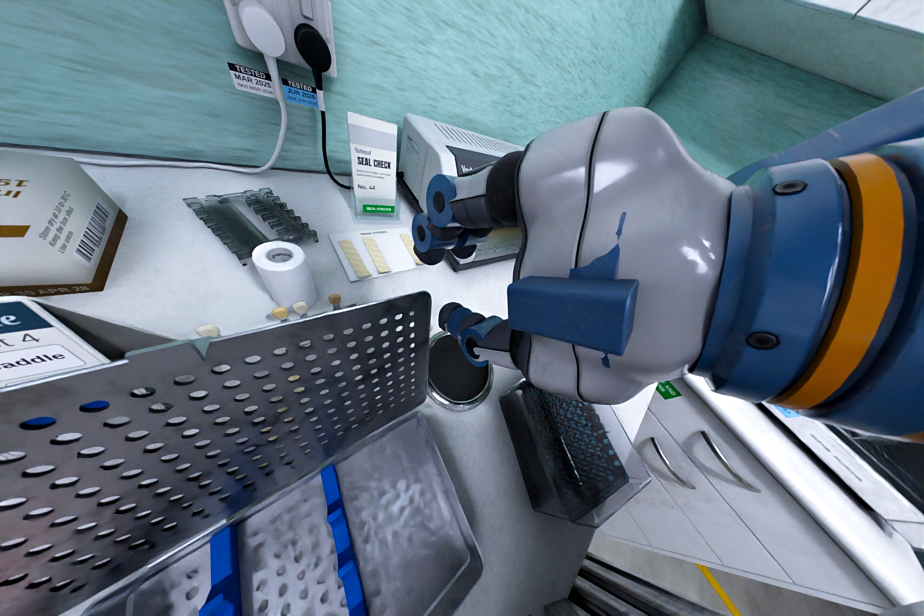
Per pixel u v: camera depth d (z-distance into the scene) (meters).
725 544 0.602
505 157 0.075
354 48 0.339
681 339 0.052
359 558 0.174
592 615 0.199
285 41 0.283
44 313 0.113
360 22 0.323
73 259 0.189
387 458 0.218
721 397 0.536
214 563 0.143
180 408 0.095
